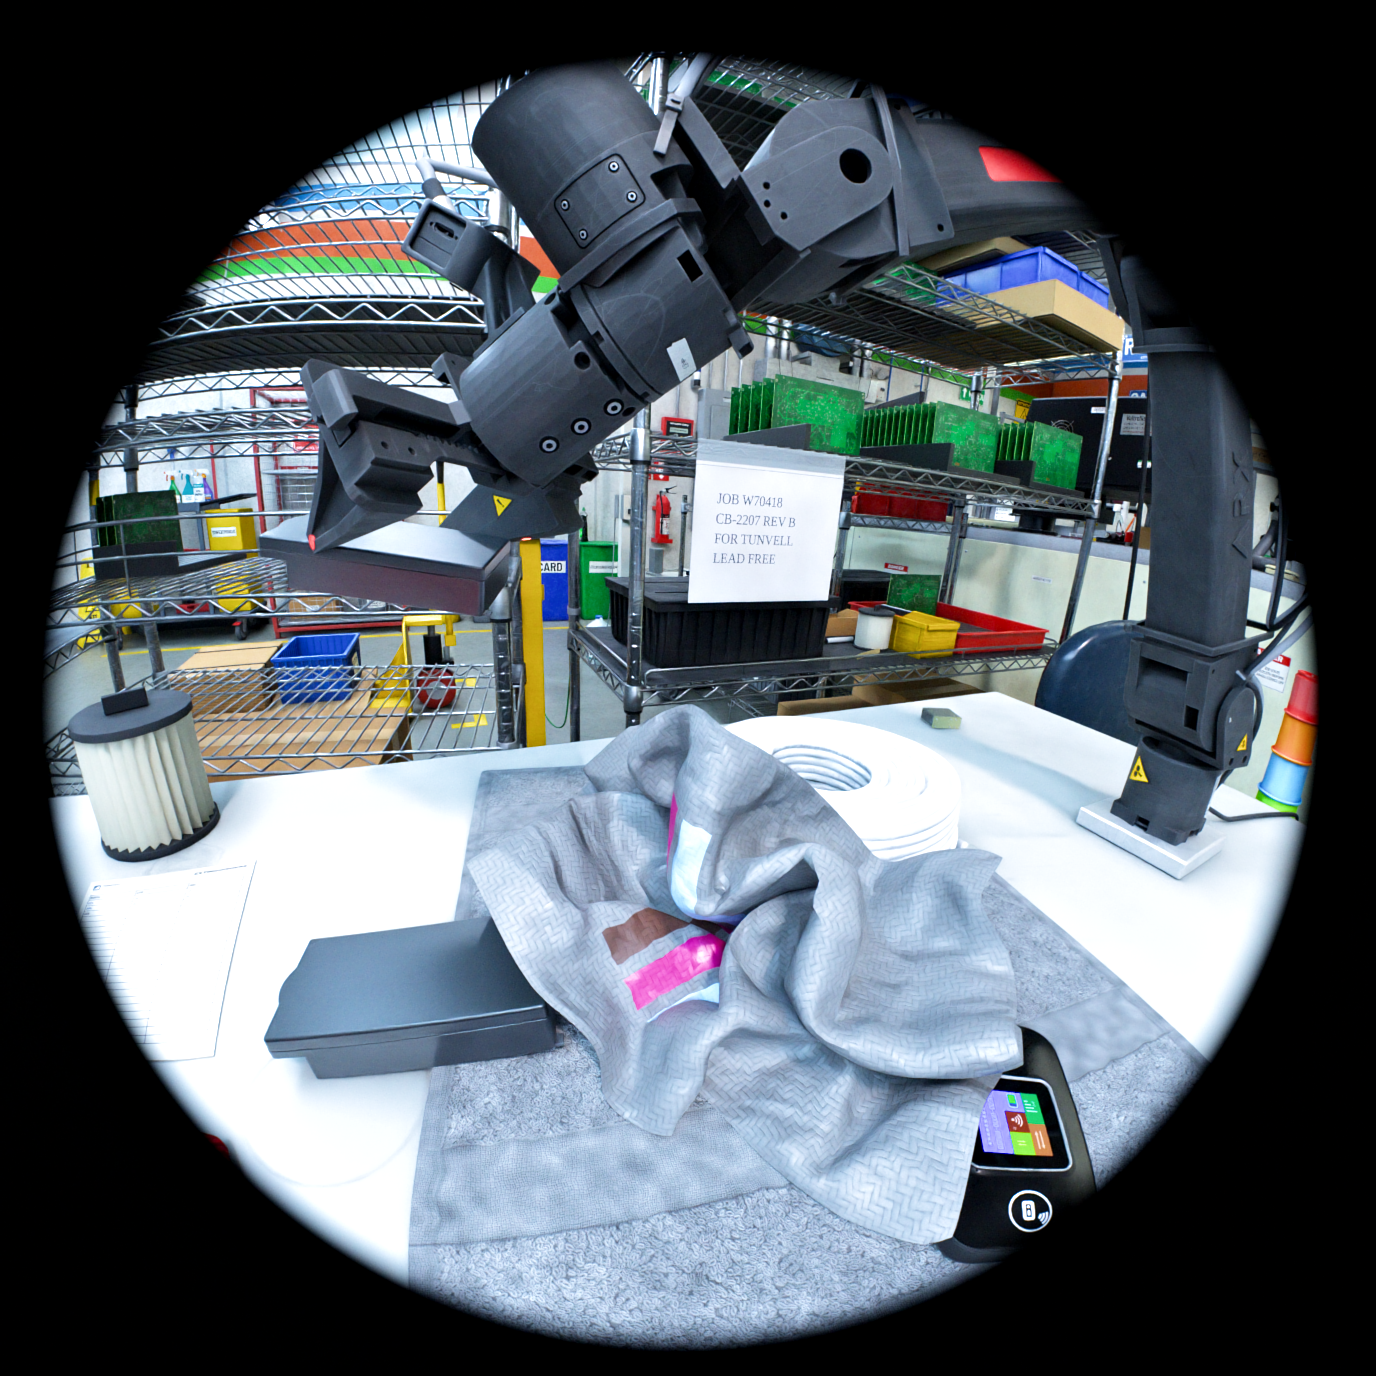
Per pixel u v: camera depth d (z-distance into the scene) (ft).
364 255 11.323
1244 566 0.938
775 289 0.727
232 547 10.984
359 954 0.731
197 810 1.055
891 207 0.586
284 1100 0.590
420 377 12.764
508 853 0.766
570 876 0.786
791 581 3.120
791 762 1.276
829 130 0.523
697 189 0.645
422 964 0.715
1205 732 1.036
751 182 0.530
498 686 2.607
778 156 0.525
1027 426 3.675
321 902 0.936
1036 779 1.578
